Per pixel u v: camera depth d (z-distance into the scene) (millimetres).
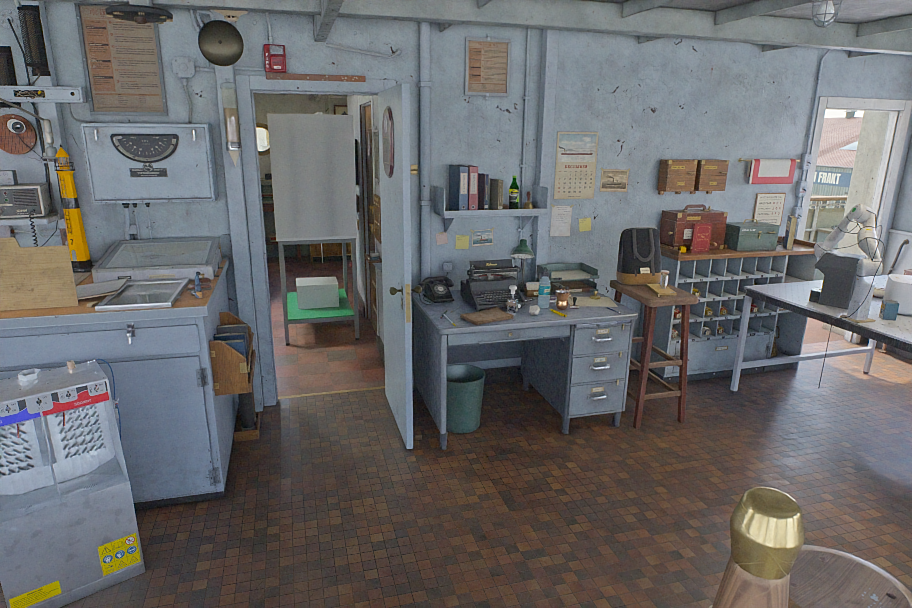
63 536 2143
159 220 3373
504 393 4073
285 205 4596
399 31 3434
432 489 2967
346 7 2651
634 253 3666
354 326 5440
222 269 3199
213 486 2792
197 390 2644
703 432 3561
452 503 2856
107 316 2433
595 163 3991
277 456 3251
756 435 3529
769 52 4113
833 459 3269
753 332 4310
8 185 2959
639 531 2664
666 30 3084
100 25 3032
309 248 8422
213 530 2638
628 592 2306
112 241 3337
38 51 2866
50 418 2269
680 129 4095
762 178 4298
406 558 2482
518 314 3340
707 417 3752
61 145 2941
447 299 3574
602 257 4212
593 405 3507
